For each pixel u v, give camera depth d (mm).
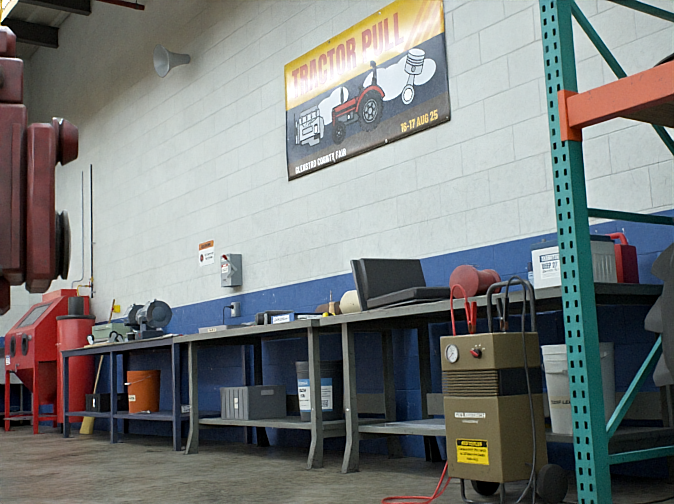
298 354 6380
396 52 5572
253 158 7050
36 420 9423
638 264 4042
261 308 6845
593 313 2955
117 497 4045
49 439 8450
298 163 6468
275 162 6764
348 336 4725
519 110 4693
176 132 8287
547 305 4423
